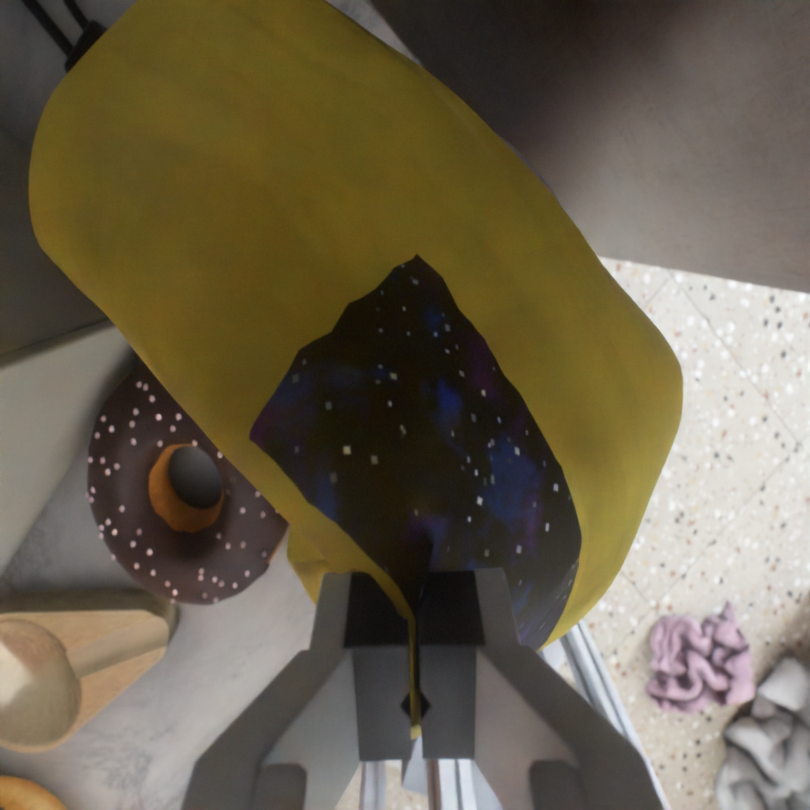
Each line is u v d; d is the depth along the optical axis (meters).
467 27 0.658
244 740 0.071
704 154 0.419
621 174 0.583
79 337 0.213
